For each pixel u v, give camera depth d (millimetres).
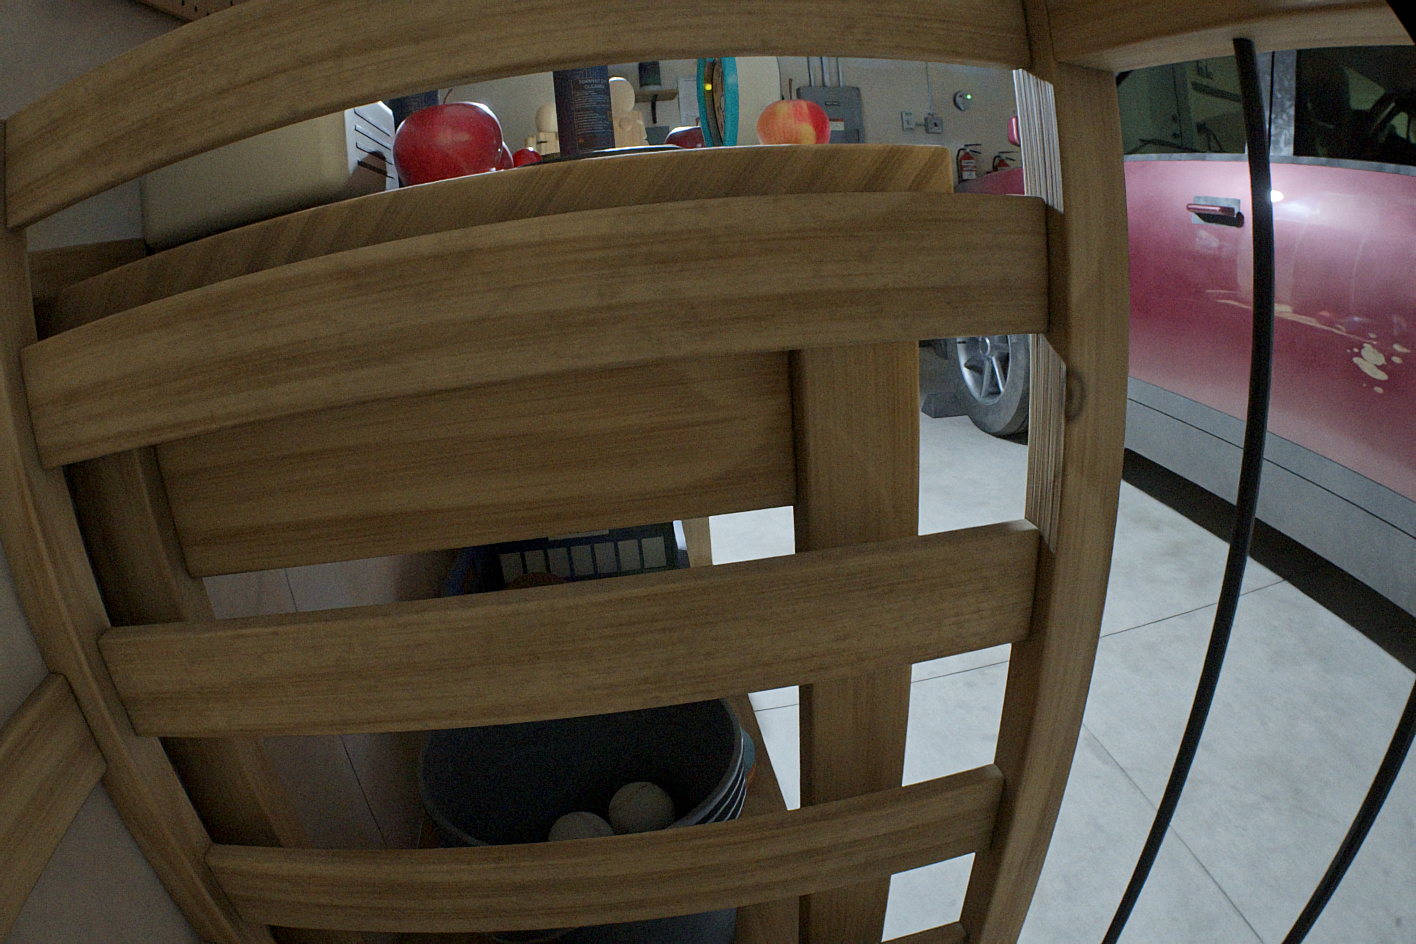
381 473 388
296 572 711
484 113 466
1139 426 1897
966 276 309
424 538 403
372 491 391
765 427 407
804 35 268
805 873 413
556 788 844
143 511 355
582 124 615
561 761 839
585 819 758
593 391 389
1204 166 1396
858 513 408
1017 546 356
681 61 3996
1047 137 287
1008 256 308
